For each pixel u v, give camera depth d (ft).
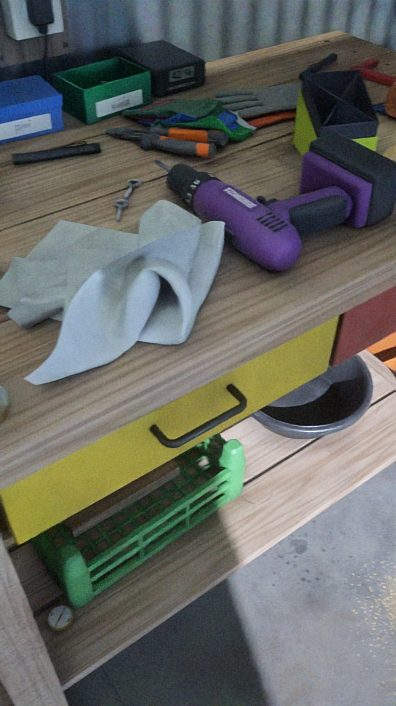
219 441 4.126
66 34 3.527
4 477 1.802
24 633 2.716
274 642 4.192
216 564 3.860
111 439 2.227
